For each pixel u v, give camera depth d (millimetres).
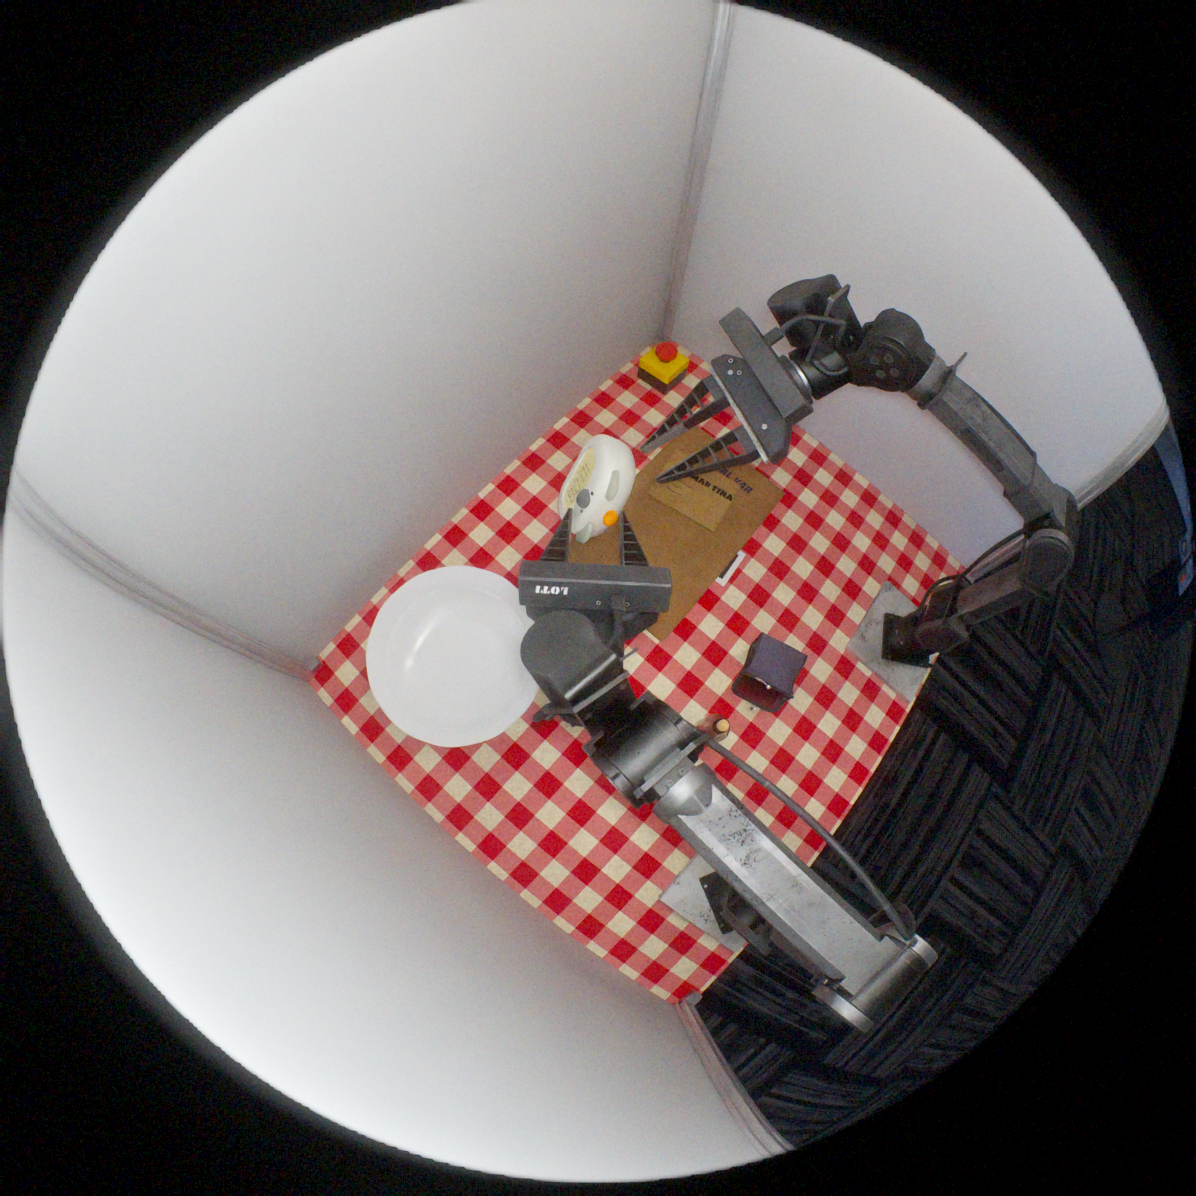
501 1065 237
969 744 1563
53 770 120
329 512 595
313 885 296
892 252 551
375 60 202
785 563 864
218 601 509
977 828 1455
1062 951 1133
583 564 447
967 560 863
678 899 666
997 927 1298
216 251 256
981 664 1667
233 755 353
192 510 405
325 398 472
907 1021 1183
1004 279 444
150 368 274
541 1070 257
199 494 402
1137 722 1576
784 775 747
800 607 839
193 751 297
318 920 261
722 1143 212
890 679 786
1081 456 519
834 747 763
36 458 191
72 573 264
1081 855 1362
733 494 892
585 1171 125
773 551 870
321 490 558
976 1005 1151
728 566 856
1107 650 1674
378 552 746
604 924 665
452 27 207
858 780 746
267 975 169
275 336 369
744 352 460
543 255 577
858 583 858
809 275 685
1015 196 316
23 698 116
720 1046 1202
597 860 698
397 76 238
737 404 523
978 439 413
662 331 993
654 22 314
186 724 316
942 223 454
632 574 440
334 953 240
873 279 610
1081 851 1370
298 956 208
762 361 450
